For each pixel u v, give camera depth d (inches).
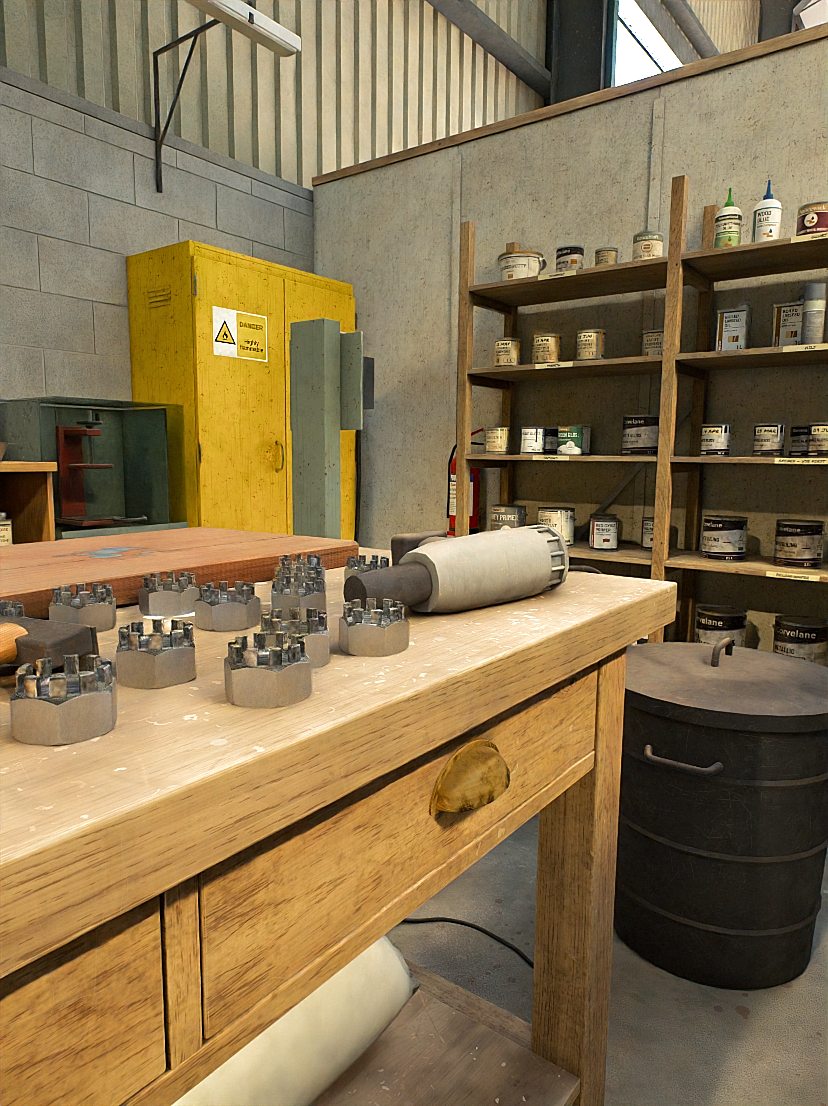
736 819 49.21
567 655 24.35
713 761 49.01
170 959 14.74
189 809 12.64
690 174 115.84
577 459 113.37
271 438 135.32
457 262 142.57
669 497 106.33
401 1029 36.40
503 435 124.50
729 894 50.25
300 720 15.56
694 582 119.82
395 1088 33.02
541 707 27.07
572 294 124.04
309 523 50.08
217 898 15.57
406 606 27.26
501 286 118.64
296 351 49.22
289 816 14.60
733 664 54.71
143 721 15.42
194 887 15.06
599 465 129.60
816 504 109.78
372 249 155.08
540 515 121.75
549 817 33.28
